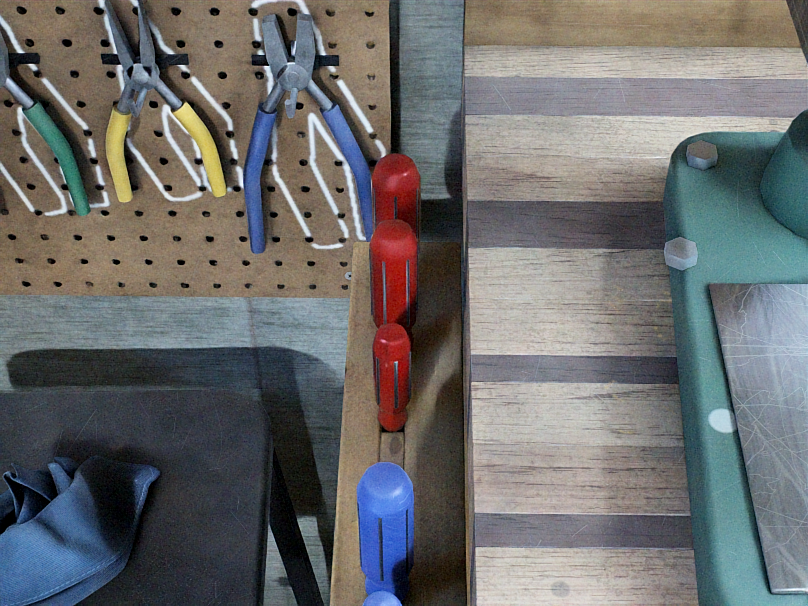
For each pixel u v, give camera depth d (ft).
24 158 3.236
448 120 3.128
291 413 3.924
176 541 2.964
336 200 3.207
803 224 2.263
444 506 2.330
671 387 2.198
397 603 1.891
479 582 1.937
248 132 3.062
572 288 2.361
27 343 3.722
